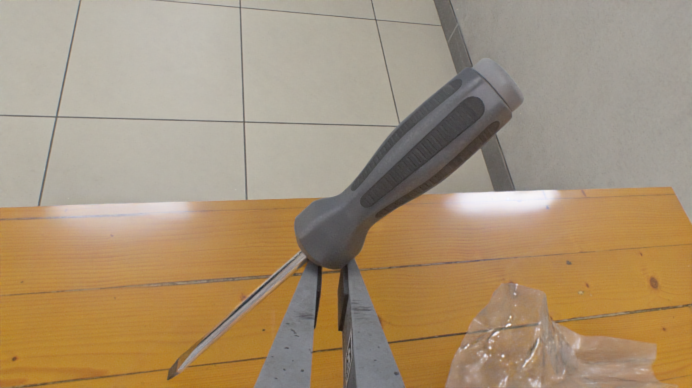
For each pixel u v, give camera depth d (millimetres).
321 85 1348
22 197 999
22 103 1106
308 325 151
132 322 241
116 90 1183
